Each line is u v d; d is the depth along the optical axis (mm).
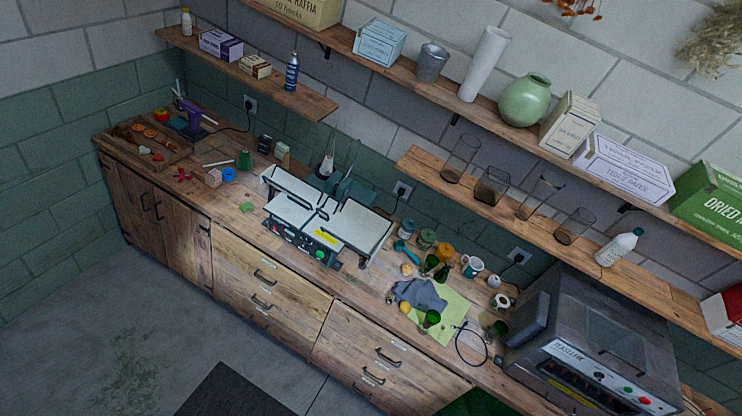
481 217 1758
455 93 1350
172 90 2091
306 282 1647
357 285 1617
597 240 1561
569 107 1137
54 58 1469
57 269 2024
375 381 1803
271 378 2100
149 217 1989
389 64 1322
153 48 1842
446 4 1306
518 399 1463
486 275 1874
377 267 1715
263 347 2204
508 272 1878
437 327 1581
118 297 2167
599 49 1183
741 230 1108
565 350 1289
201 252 1946
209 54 1701
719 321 1341
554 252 1431
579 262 1424
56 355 1889
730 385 1671
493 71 1364
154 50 1853
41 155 1622
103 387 1853
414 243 1886
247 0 1405
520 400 1463
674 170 1282
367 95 1660
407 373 1696
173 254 2129
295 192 1628
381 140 1765
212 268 2013
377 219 1621
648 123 1237
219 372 2042
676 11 1053
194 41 1742
